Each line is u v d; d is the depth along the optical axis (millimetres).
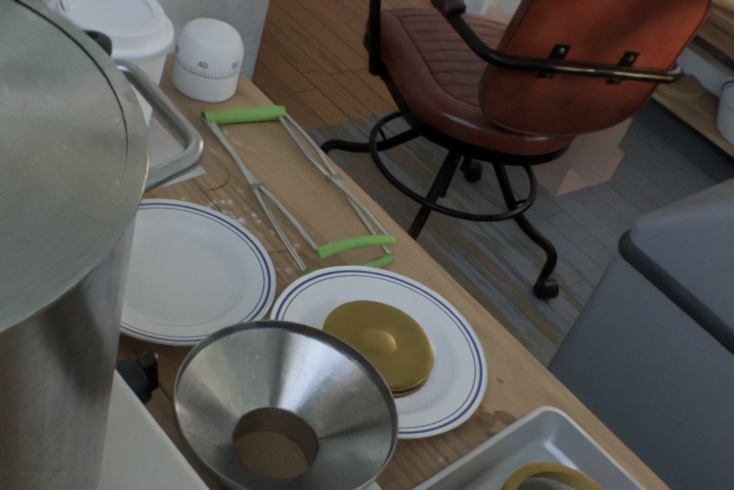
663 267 1293
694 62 3110
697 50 3095
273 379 598
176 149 795
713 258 1231
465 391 663
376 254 772
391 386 640
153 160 777
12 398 288
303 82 2592
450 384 669
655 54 1678
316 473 561
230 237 709
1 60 338
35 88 333
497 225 2359
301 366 603
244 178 796
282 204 785
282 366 601
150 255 685
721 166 2930
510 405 690
